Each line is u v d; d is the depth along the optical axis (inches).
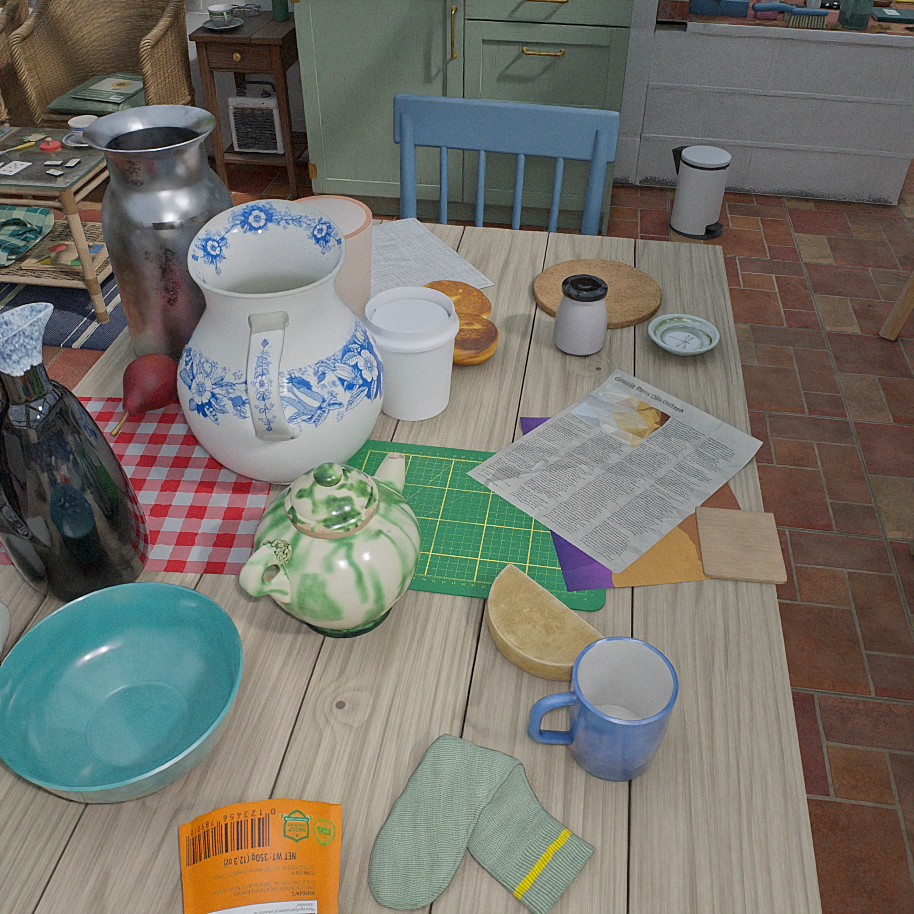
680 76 125.45
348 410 34.93
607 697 29.45
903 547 76.86
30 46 116.66
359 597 28.90
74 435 28.84
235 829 23.81
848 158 129.07
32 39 116.89
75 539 30.21
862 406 92.77
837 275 114.85
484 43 108.39
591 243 56.26
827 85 122.99
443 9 106.52
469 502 37.51
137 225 39.48
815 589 73.12
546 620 31.25
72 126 99.61
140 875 25.33
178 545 35.56
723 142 130.37
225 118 139.71
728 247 120.66
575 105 111.32
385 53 111.02
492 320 48.98
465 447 40.47
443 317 40.37
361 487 29.17
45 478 28.67
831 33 118.16
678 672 30.97
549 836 26.04
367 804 27.12
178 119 41.51
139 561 32.89
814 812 58.00
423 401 41.18
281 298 31.88
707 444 40.58
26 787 27.40
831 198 133.23
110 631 30.41
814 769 60.43
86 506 29.86
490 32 107.14
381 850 25.71
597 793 27.44
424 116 58.58
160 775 25.03
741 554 35.11
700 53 123.00
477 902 24.84
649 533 36.18
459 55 109.50
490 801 26.24
